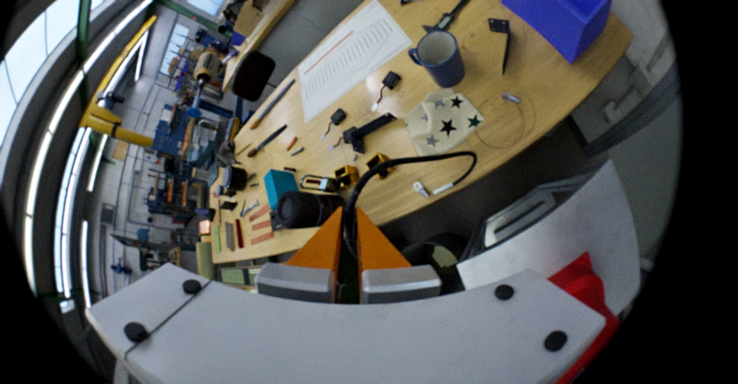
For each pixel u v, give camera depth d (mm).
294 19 1483
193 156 1230
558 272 157
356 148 465
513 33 302
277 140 770
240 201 858
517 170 795
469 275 285
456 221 941
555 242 191
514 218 642
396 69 491
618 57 112
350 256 741
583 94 183
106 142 4665
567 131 628
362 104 533
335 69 656
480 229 566
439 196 337
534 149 754
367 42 592
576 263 135
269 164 761
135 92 6611
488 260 273
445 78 349
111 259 2919
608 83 249
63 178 1734
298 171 629
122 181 4714
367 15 633
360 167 479
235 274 816
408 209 369
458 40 392
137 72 6455
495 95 313
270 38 1561
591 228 140
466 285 279
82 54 1818
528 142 251
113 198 4112
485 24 351
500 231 606
